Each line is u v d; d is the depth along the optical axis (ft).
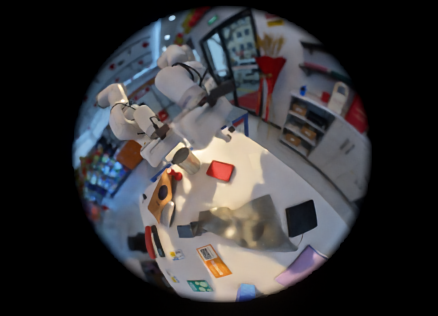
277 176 0.802
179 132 0.470
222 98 0.768
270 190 0.744
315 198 0.505
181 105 0.548
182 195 0.935
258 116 5.936
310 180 2.660
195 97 0.508
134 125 0.641
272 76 2.111
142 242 1.726
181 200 0.897
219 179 0.961
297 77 1.887
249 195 0.778
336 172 1.598
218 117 0.659
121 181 5.601
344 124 0.834
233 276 0.271
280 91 3.117
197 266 0.377
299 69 1.537
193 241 0.580
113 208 3.993
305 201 0.542
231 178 0.934
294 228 0.414
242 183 0.870
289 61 1.578
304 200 0.553
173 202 0.897
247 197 0.771
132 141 5.218
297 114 2.529
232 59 3.584
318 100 1.527
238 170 0.969
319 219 0.358
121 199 4.587
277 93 3.345
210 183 0.956
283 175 0.785
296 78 1.959
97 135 7.395
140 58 4.090
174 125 0.456
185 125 0.460
